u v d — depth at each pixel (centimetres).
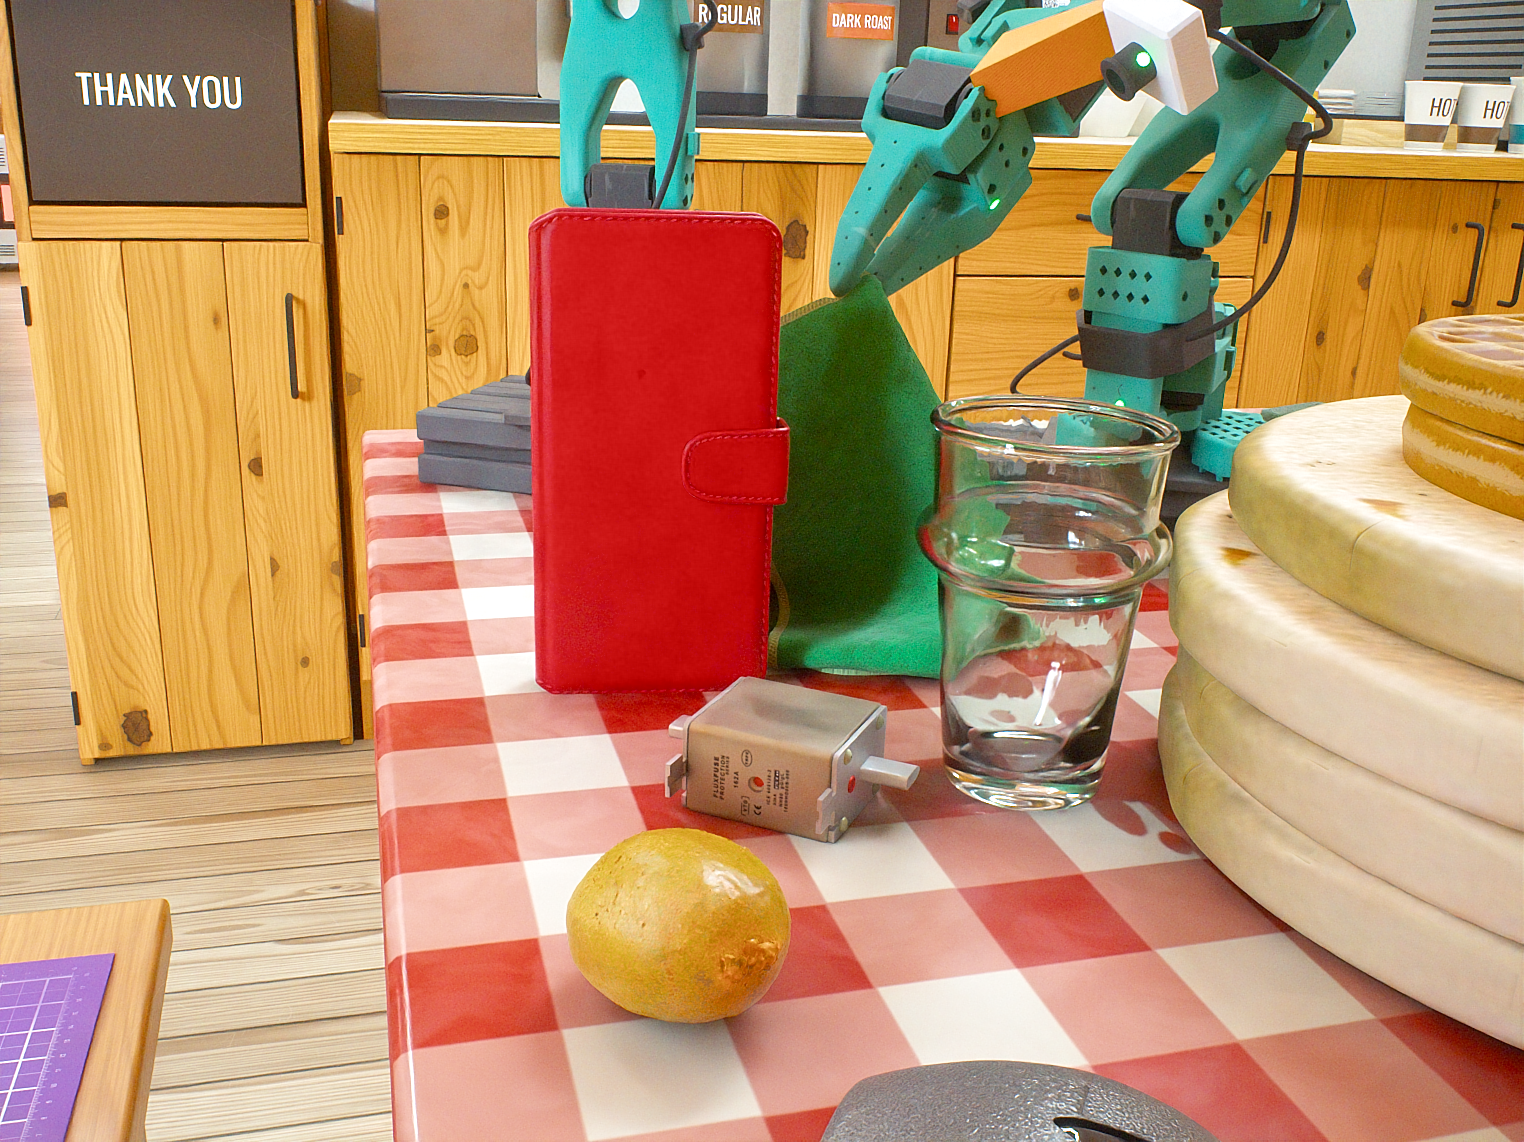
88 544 196.1
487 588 63.5
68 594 197.4
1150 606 64.3
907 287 217.2
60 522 194.2
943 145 52.3
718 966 31.8
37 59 178.5
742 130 204.1
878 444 55.6
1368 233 235.3
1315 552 38.7
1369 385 244.5
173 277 188.4
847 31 220.7
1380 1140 31.2
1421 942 35.2
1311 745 37.4
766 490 51.0
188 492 197.4
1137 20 48.8
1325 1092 32.7
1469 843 33.5
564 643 52.0
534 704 51.8
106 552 197.0
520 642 57.5
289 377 196.2
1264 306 234.4
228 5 182.3
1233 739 39.6
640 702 52.3
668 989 31.9
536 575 51.4
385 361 200.4
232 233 190.6
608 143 196.7
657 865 33.1
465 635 58.0
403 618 59.6
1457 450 39.5
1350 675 35.3
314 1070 145.6
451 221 196.9
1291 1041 34.5
